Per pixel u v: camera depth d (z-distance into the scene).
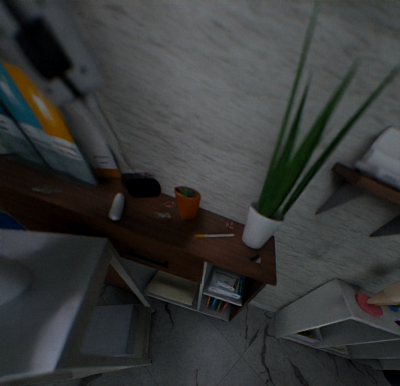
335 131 0.352
